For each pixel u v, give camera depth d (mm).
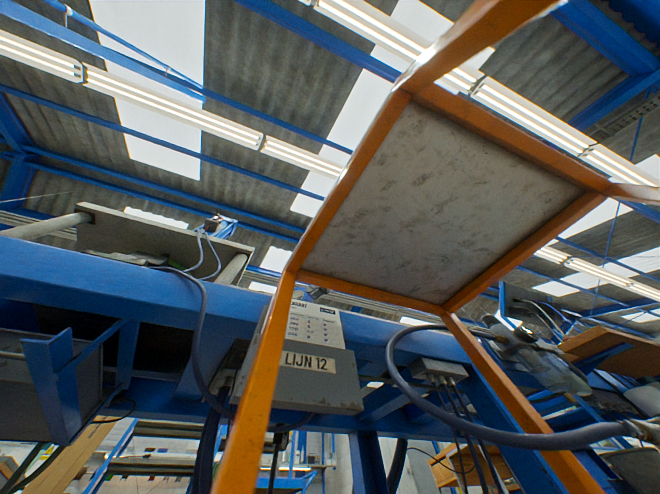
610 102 2169
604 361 565
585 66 2076
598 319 6351
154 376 622
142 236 696
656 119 2394
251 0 1791
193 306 347
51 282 299
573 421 973
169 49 2245
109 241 702
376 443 669
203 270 785
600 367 584
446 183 336
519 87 2234
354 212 357
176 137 3079
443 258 421
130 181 3658
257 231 4056
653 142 2578
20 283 293
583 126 2297
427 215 366
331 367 311
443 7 1866
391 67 2074
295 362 298
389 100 254
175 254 741
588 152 2313
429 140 300
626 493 320
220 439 2219
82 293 308
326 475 3968
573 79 2183
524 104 2024
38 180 3464
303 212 4053
